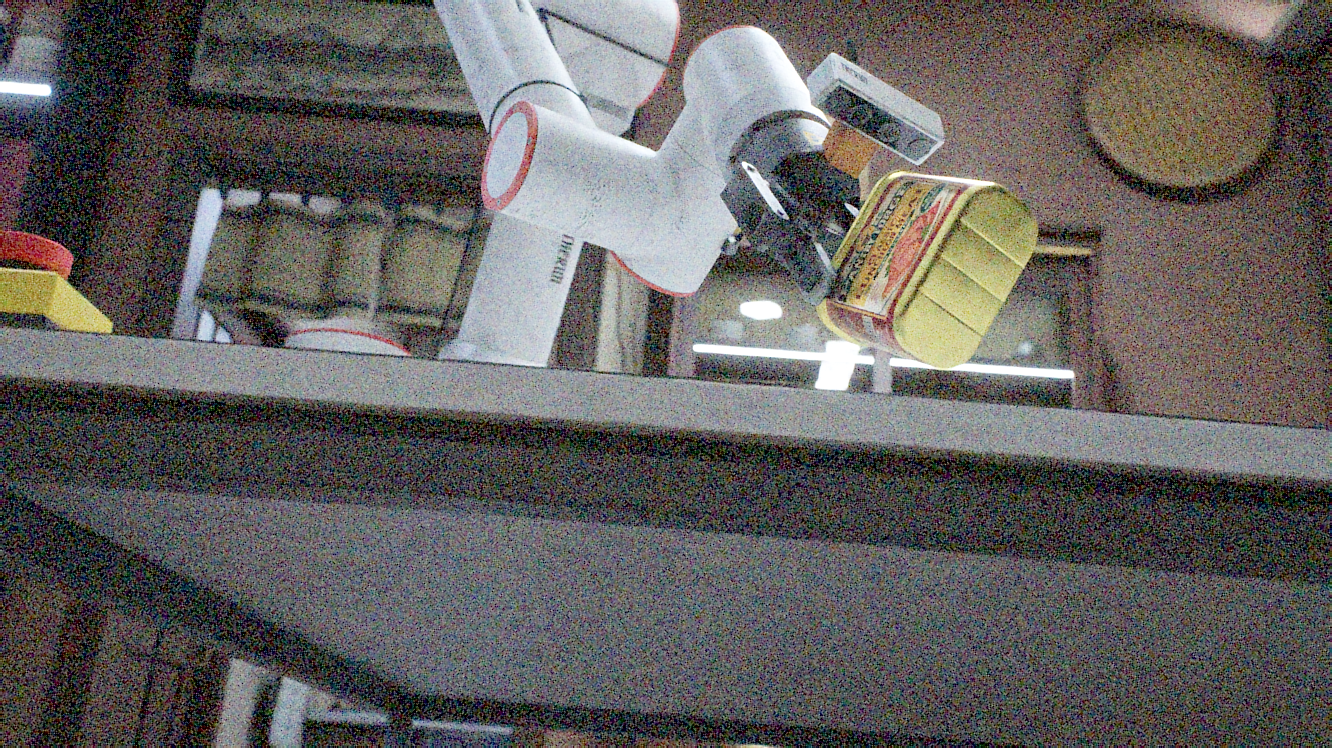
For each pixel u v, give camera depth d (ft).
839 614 3.182
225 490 1.864
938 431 1.808
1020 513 1.806
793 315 10.431
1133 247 10.693
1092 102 11.063
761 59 3.027
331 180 11.005
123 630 10.006
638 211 3.088
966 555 2.422
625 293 10.515
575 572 2.921
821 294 2.404
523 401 1.812
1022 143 10.999
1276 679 3.559
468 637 4.163
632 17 4.188
